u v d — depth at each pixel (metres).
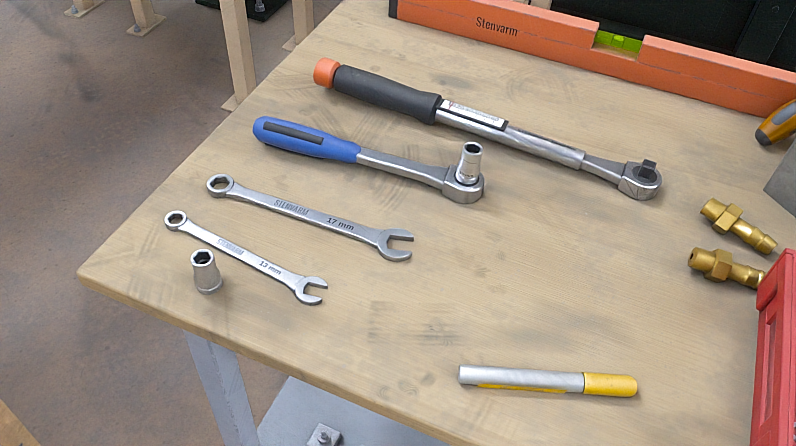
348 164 0.696
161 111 2.000
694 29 2.182
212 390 0.793
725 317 0.580
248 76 1.943
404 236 0.623
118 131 1.931
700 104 0.792
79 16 2.332
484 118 0.710
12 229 1.662
